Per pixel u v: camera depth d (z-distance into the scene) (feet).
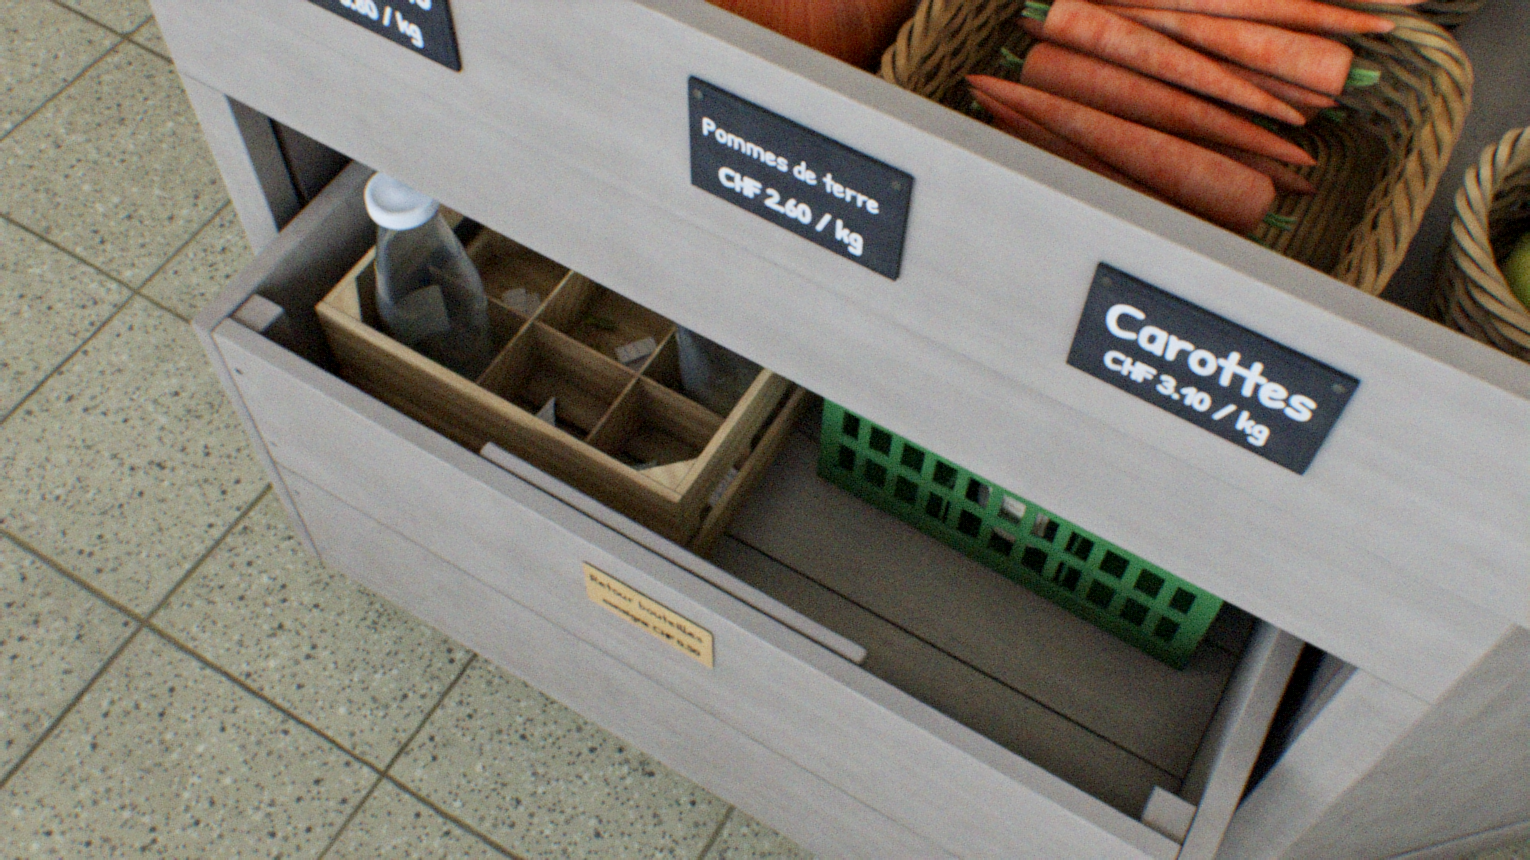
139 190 5.863
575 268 3.282
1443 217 2.835
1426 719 2.876
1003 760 3.186
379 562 4.411
